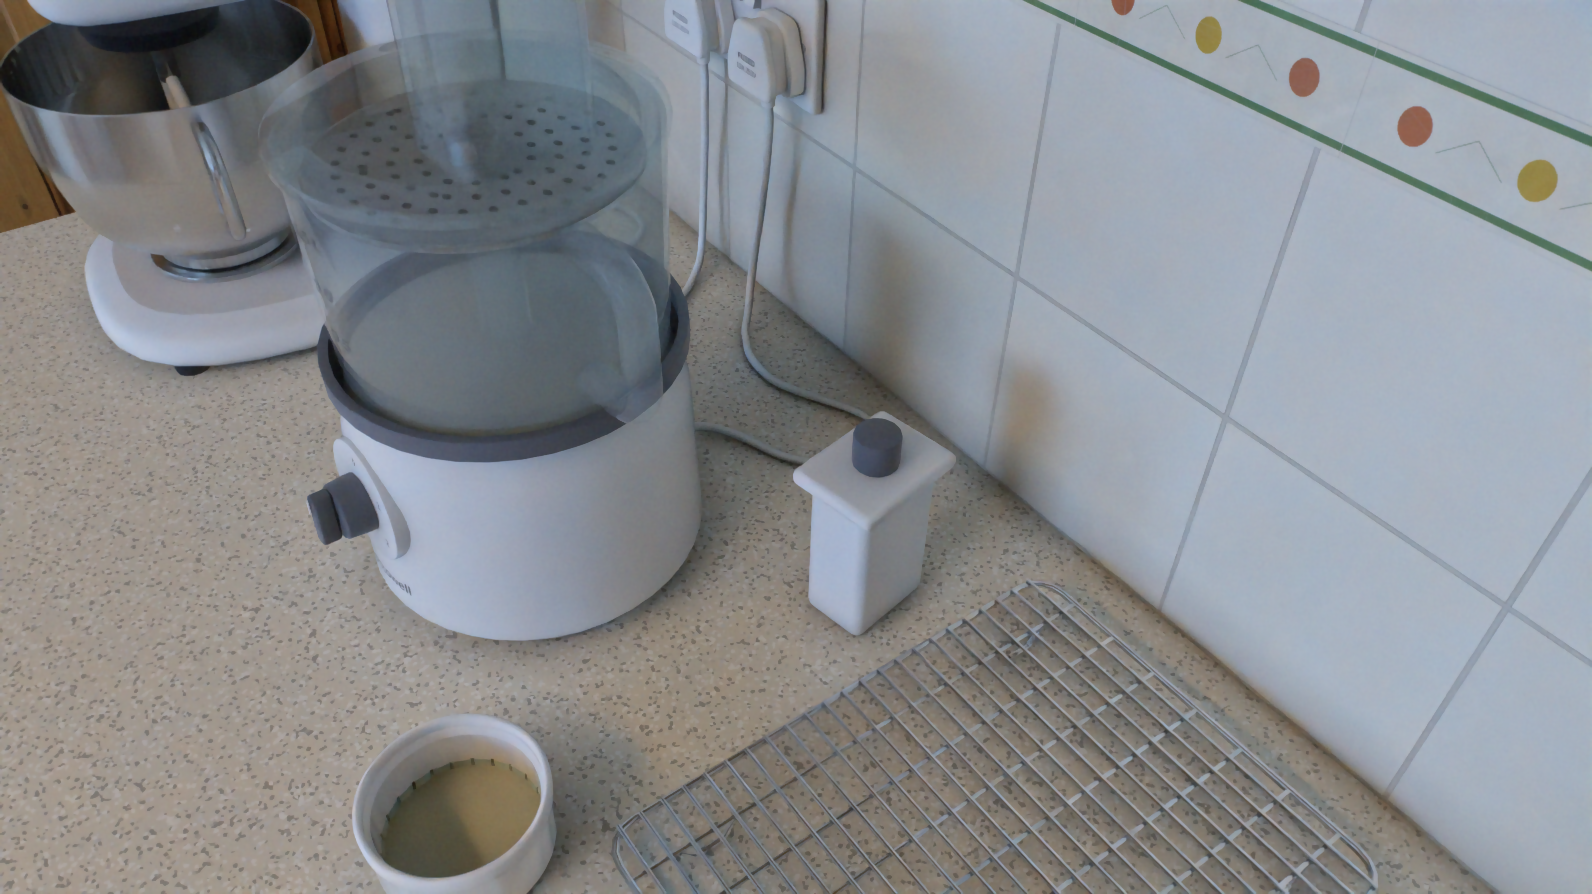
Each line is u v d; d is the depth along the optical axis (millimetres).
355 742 633
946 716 653
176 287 873
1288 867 572
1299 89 501
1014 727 648
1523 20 420
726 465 797
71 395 837
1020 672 654
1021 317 705
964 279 736
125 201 784
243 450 798
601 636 689
